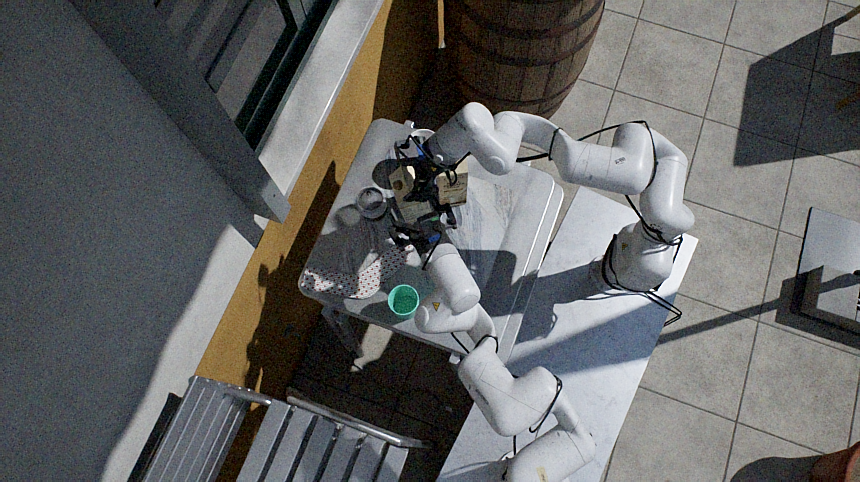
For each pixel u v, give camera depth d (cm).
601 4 201.2
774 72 270.8
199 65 97.6
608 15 280.5
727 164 257.3
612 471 220.5
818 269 233.8
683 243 182.6
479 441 165.7
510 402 107.1
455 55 222.4
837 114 264.2
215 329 152.2
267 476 153.4
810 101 266.2
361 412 227.3
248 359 179.5
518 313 163.4
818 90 267.9
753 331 235.6
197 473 143.8
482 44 204.1
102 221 97.9
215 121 104.6
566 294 178.1
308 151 156.7
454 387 229.9
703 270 243.2
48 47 77.1
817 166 256.8
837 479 194.5
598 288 177.7
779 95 267.2
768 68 271.4
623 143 118.9
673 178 123.5
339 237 165.5
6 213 79.5
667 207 121.7
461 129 118.3
